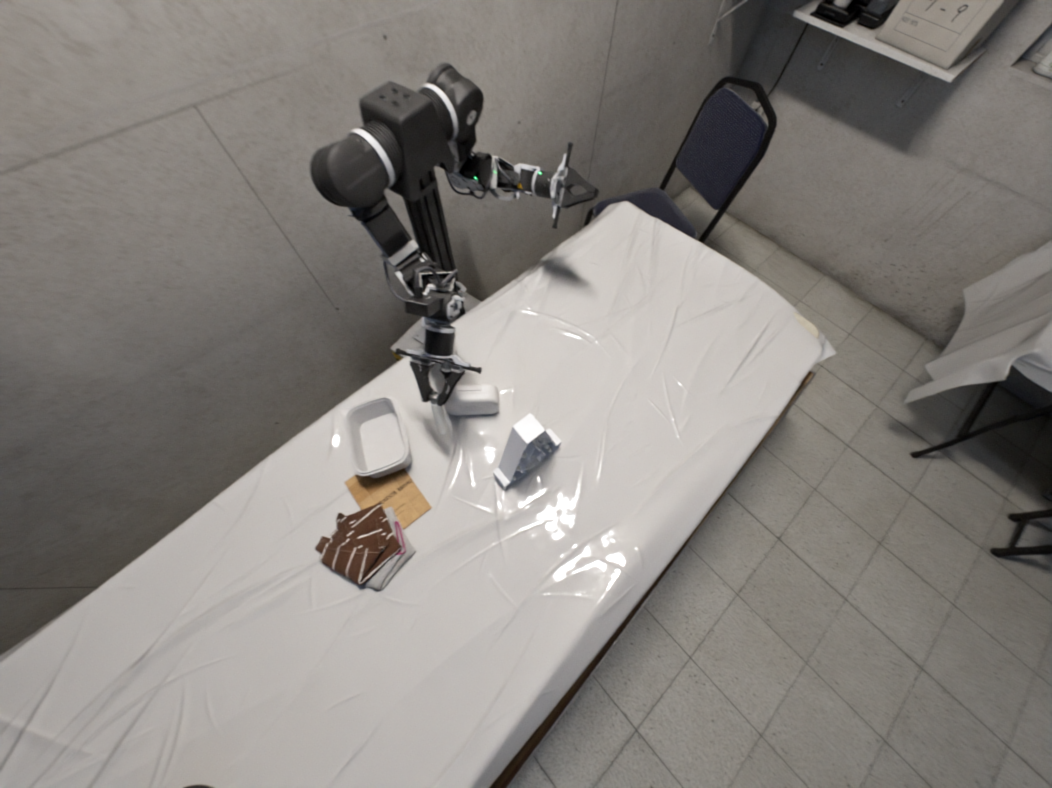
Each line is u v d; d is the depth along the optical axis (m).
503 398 0.988
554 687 0.727
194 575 0.789
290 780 0.658
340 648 0.743
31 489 0.964
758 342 1.089
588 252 1.211
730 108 1.425
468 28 0.930
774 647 1.402
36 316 0.748
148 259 0.808
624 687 1.336
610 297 1.145
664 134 1.868
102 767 0.657
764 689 1.346
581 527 0.854
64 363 0.831
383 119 0.686
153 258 0.813
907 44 1.320
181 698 0.702
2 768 0.652
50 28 0.548
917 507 1.644
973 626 1.452
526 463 0.839
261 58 0.718
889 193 1.798
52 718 0.684
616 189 1.910
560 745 1.263
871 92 1.643
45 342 0.785
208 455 1.280
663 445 0.945
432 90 0.743
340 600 0.778
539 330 1.084
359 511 0.843
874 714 1.325
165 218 0.781
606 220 1.265
